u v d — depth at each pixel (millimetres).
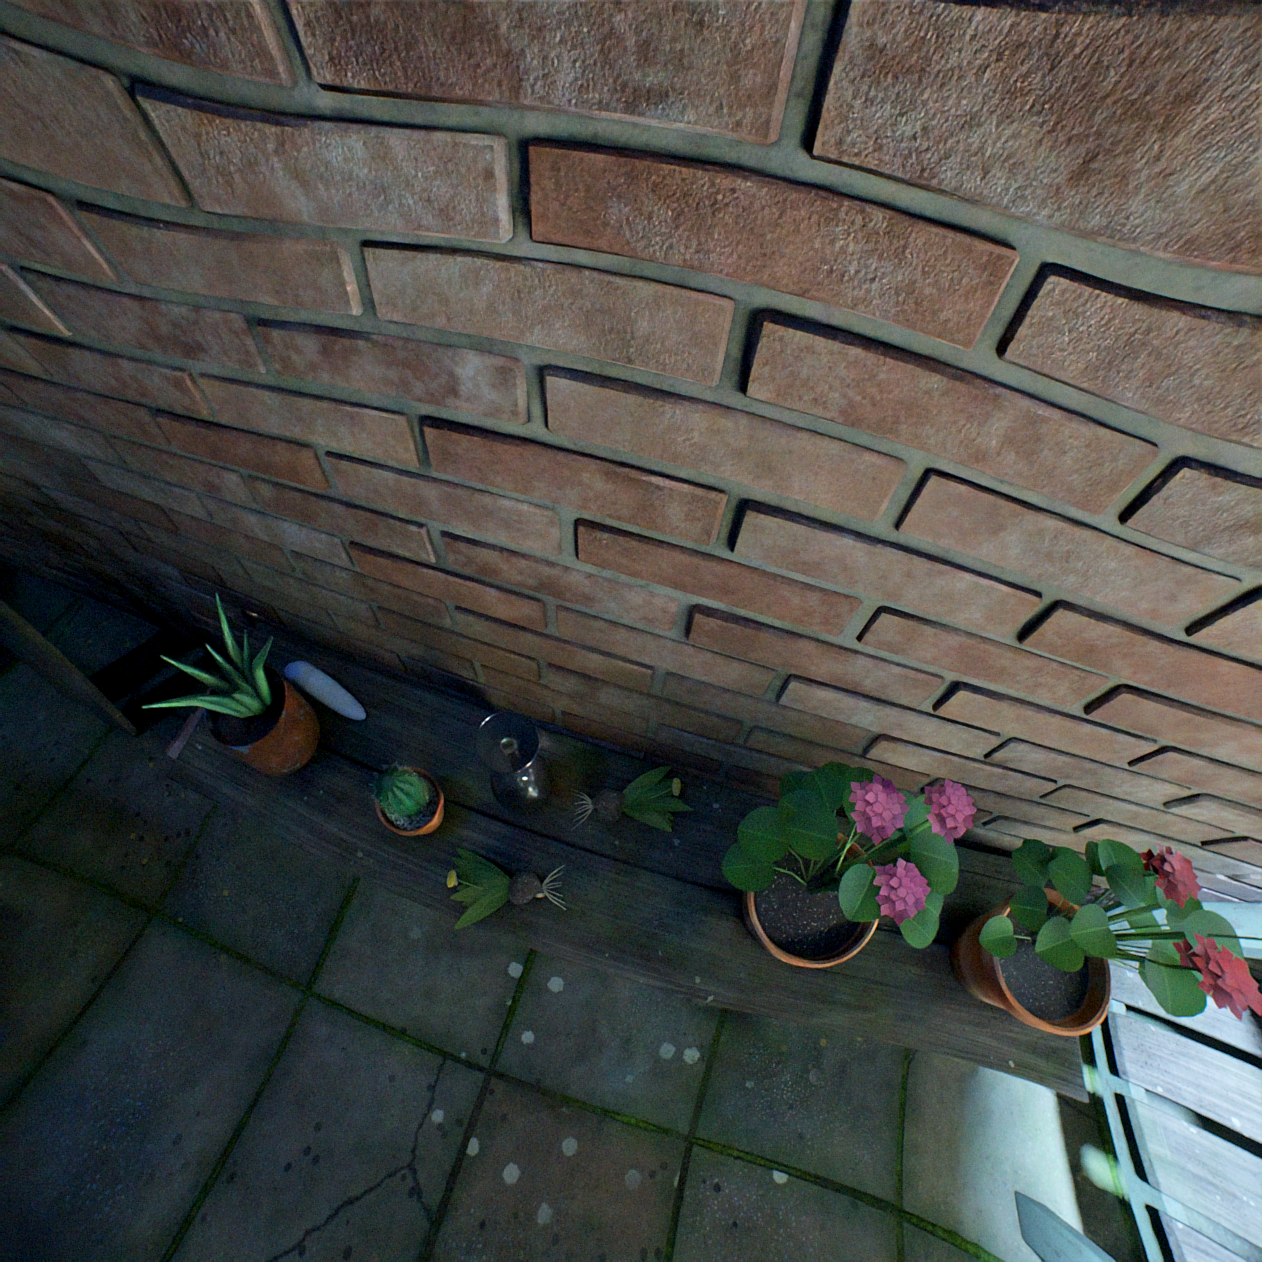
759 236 257
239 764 798
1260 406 237
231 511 663
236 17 232
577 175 255
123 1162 853
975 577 396
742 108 212
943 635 460
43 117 302
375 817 783
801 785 635
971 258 231
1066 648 419
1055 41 170
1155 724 457
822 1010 683
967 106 188
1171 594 343
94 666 1319
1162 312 221
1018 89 180
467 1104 923
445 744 851
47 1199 837
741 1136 923
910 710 572
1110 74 172
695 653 600
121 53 266
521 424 415
